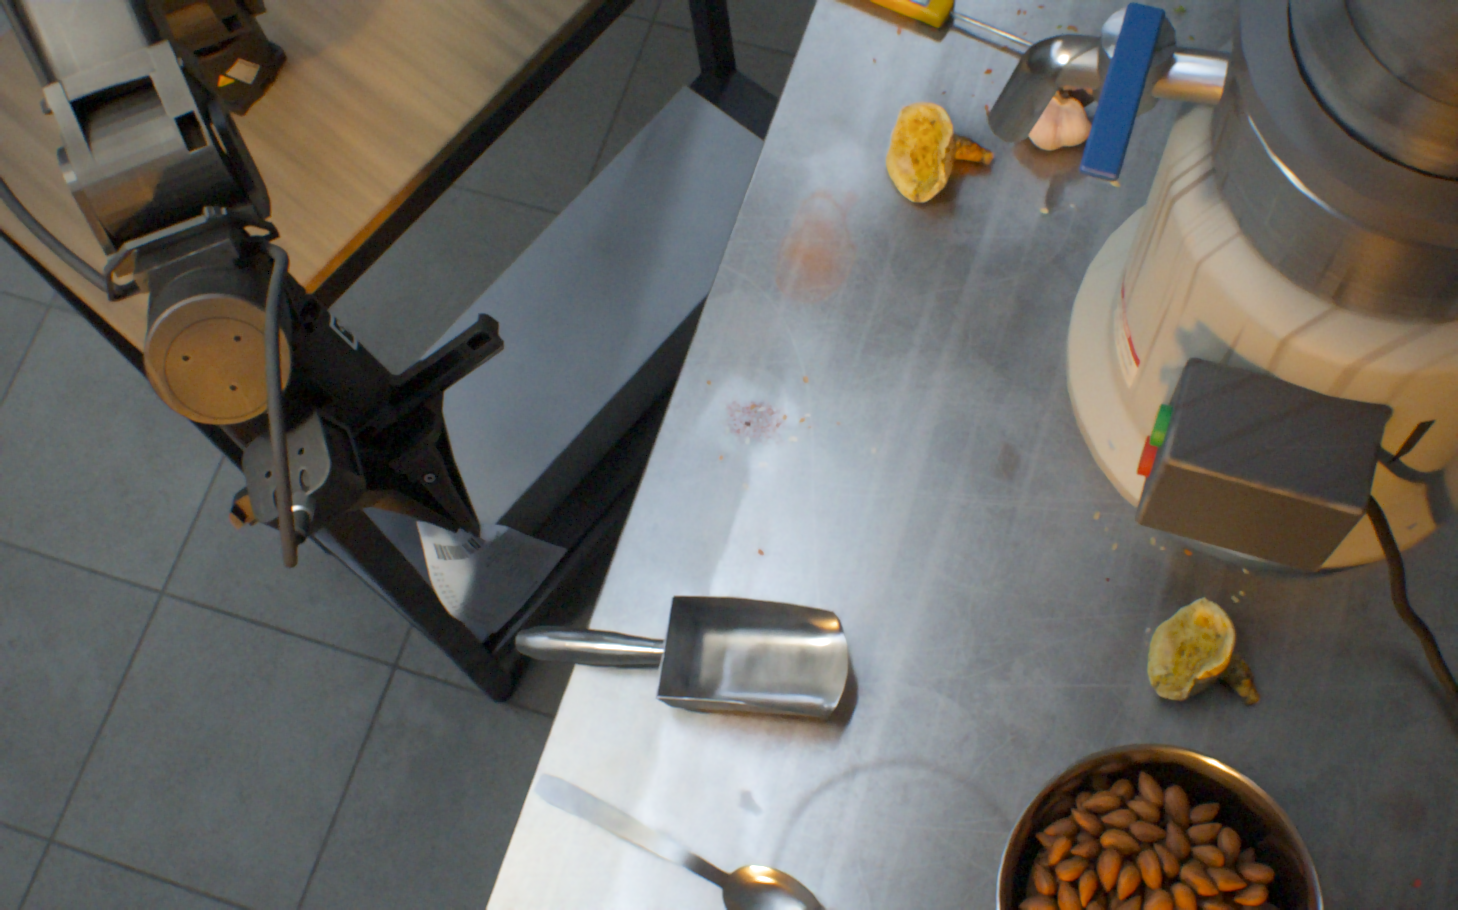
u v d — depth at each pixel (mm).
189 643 1964
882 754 982
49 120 1133
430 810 1876
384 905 1843
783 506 1039
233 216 749
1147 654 991
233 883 1863
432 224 2135
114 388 2086
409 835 1868
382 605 1963
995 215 1098
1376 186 692
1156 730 975
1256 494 823
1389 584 995
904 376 1063
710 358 1077
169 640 1967
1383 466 906
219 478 2034
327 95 1124
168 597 1985
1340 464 814
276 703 1931
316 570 1984
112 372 2094
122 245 775
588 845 975
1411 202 688
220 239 742
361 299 2105
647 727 997
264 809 1890
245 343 727
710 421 1062
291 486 756
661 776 986
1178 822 921
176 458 2047
